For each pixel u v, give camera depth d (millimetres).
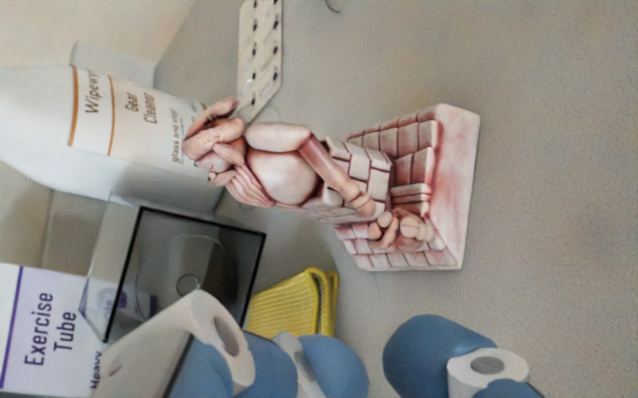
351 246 379
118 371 119
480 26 355
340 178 320
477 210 328
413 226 307
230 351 135
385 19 431
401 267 361
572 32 305
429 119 332
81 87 560
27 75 557
